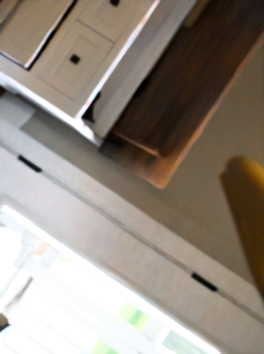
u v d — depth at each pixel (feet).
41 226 10.411
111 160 11.071
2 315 5.998
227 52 9.969
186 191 10.894
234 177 0.264
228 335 10.087
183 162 10.949
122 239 10.534
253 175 0.259
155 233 10.602
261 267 0.231
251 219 0.246
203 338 9.985
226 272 10.461
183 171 10.934
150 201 10.887
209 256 10.607
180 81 10.395
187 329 10.025
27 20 9.521
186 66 10.476
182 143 9.668
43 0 9.530
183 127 9.823
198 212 10.838
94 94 9.543
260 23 9.781
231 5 10.453
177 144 9.731
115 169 11.048
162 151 9.737
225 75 9.750
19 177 10.759
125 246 10.490
